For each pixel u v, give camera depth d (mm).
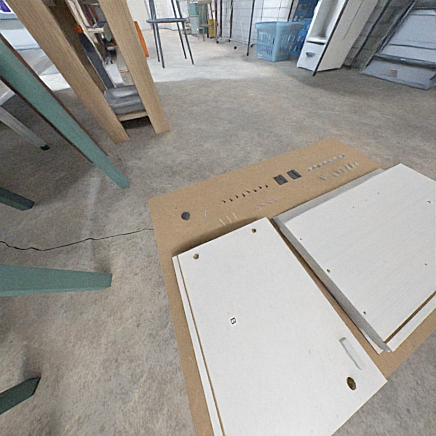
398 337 232
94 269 360
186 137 717
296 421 190
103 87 805
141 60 511
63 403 238
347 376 212
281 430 186
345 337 236
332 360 221
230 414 194
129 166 593
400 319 245
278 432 185
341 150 619
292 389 206
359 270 290
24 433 222
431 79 962
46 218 452
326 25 1235
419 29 968
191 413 226
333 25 1086
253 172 549
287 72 1360
